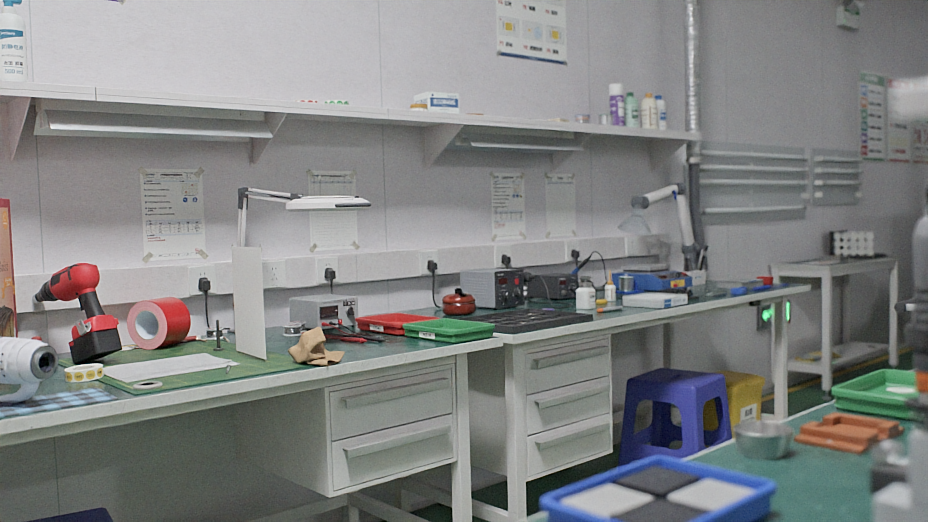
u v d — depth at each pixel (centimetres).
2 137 215.0
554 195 357.1
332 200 204.7
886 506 72.4
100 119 213.3
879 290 588.8
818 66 517.6
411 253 301.2
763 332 479.8
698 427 298.5
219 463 258.0
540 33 348.8
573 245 359.1
